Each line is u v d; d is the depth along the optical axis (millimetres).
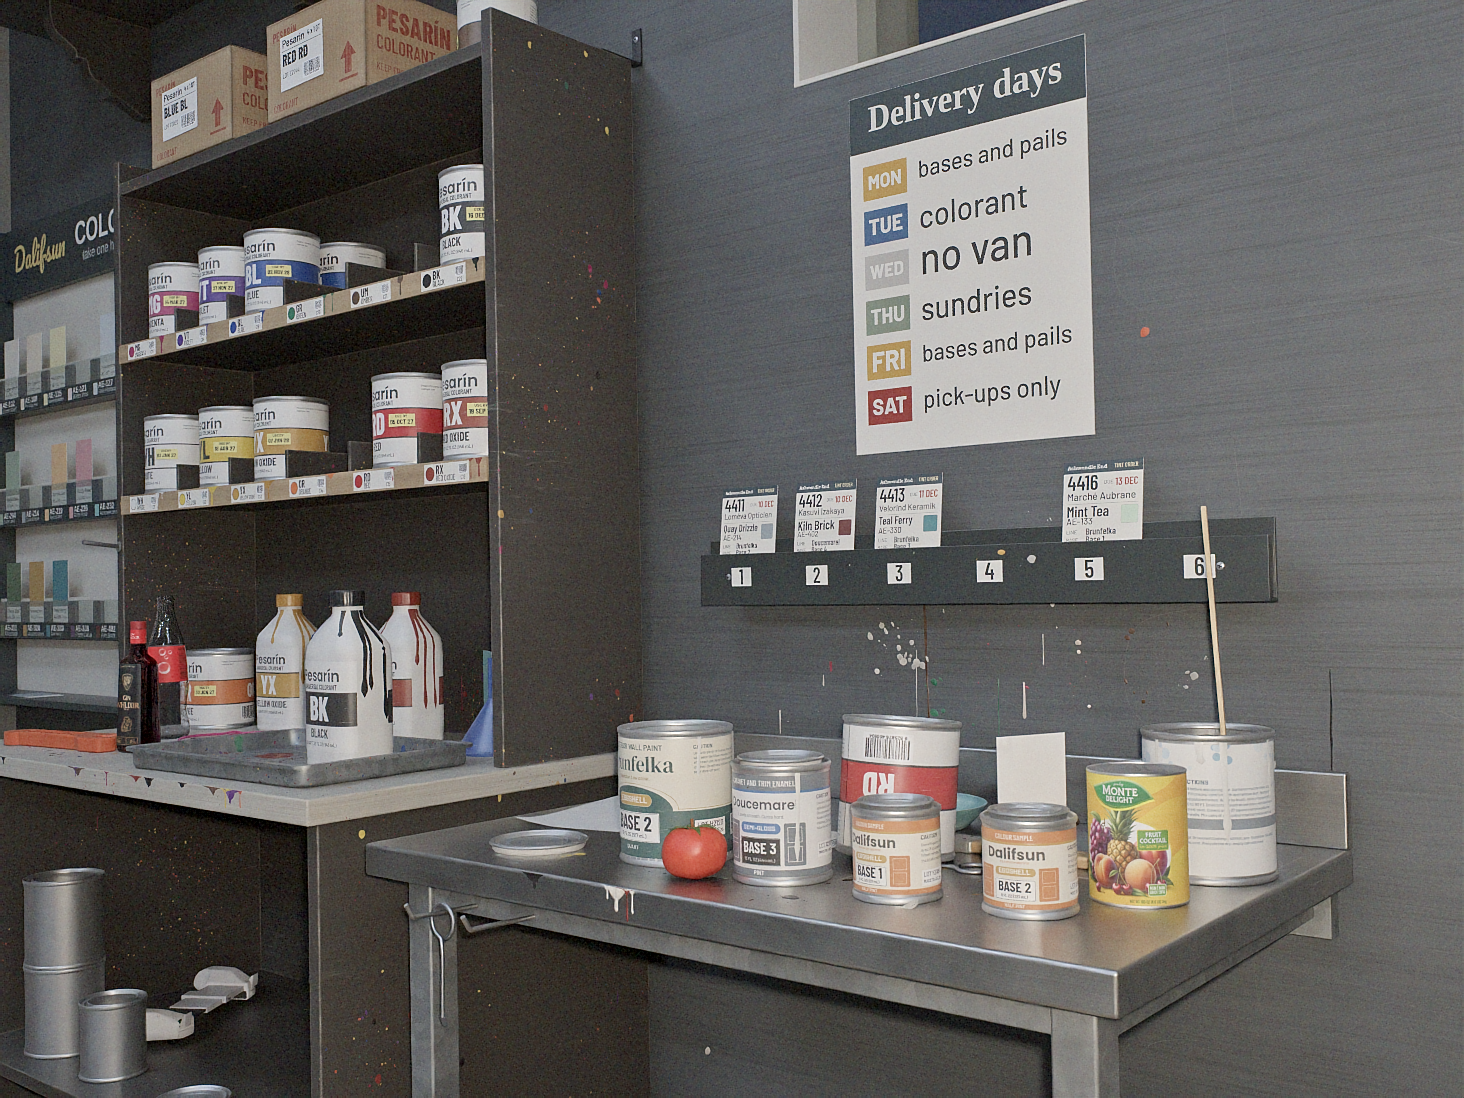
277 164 2113
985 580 1486
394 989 1539
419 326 2038
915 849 1104
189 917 2319
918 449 1609
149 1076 1889
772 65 1747
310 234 2048
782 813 1176
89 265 2814
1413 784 1275
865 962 1030
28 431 3025
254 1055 1966
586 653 1775
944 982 988
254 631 2424
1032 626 1518
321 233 2307
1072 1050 958
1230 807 1145
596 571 1793
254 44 2488
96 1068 1868
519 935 1678
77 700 2693
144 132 2735
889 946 1017
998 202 1544
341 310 1869
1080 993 922
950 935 1005
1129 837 1077
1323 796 1292
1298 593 1340
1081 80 1481
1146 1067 1435
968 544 1522
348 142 2016
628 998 1816
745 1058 1771
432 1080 1397
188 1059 1955
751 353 1767
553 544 1737
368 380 2225
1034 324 1516
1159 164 1428
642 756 1273
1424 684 1269
